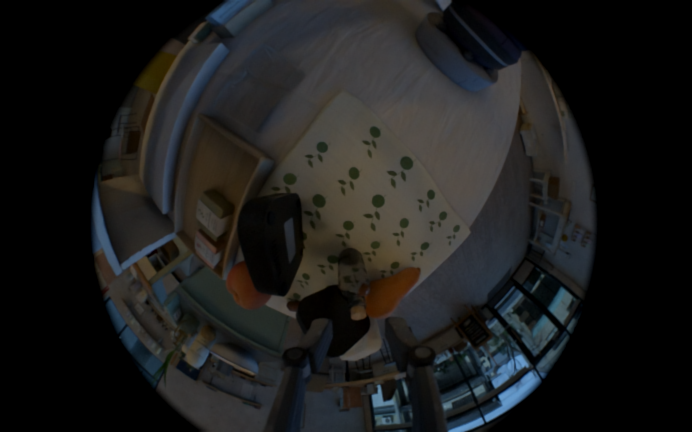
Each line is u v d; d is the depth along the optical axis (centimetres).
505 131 12.0
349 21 6.2
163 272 42.2
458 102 11.6
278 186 15.9
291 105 12.4
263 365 129.2
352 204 17.1
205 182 14.2
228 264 18.0
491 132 12.7
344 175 15.8
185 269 85.2
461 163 15.3
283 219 11.1
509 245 120.1
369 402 164.7
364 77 11.2
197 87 7.0
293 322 142.7
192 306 19.8
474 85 8.3
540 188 68.7
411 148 14.8
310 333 5.8
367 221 18.1
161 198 11.7
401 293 17.4
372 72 10.8
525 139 53.6
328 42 8.5
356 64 10.3
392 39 7.9
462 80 8.7
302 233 18.1
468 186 16.6
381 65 10.3
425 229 18.9
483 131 12.9
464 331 135.7
